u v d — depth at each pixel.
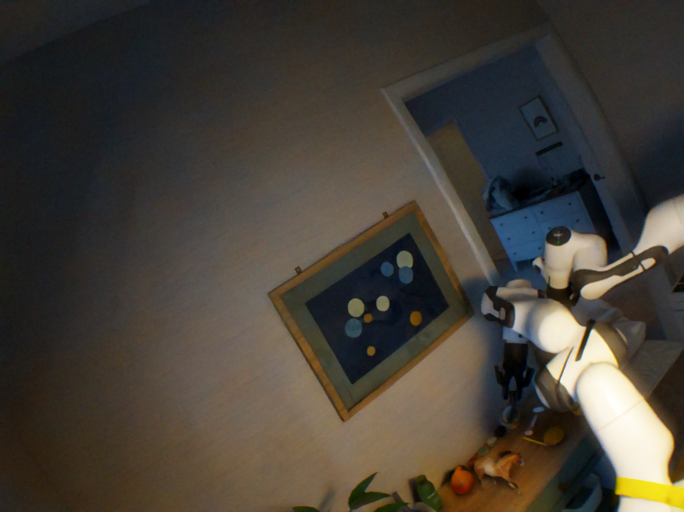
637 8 1.486
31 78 1.220
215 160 1.316
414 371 1.382
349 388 1.309
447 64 1.572
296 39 1.439
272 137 1.368
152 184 1.265
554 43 1.838
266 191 1.340
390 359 1.351
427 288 1.413
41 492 0.996
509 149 4.553
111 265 1.212
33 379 1.127
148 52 1.313
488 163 4.954
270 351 1.282
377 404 1.338
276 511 1.227
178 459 1.186
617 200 1.956
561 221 3.919
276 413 1.264
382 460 1.320
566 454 1.070
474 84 4.499
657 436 0.516
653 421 0.531
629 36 1.564
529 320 0.852
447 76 1.582
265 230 1.324
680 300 1.700
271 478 1.236
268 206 1.336
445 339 1.394
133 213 1.243
